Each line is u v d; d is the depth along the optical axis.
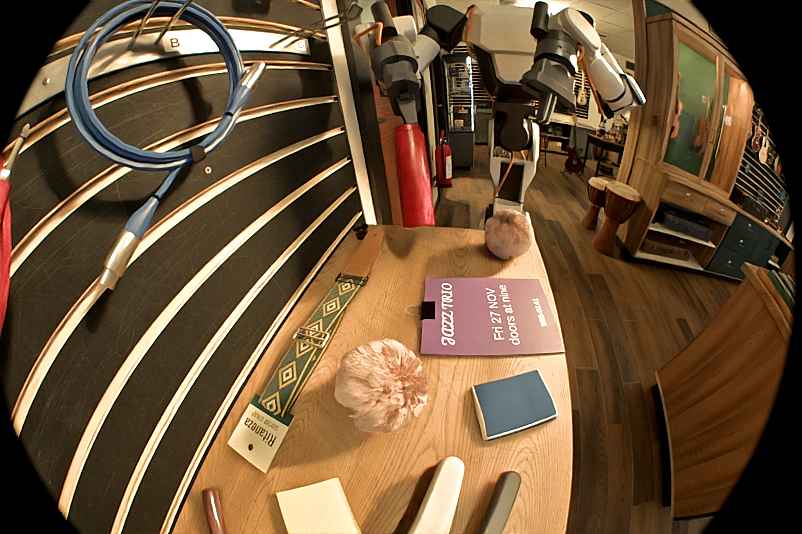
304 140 0.354
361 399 0.172
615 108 0.291
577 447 0.605
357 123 0.556
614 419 0.620
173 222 0.180
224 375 0.244
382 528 0.137
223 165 0.218
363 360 0.196
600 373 0.813
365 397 0.173
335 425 0.230
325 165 0.427
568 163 2.732
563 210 2.043
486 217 0.795
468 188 2.645
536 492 0.136
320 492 0.162
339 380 0.197
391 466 0.189
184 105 0.142
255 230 0.291
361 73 0.476
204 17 0.081
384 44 0.282
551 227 1.822
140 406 0.123
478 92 4.081
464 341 0.290
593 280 1.274
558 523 0.100
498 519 0.112
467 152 2.990
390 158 1.088
